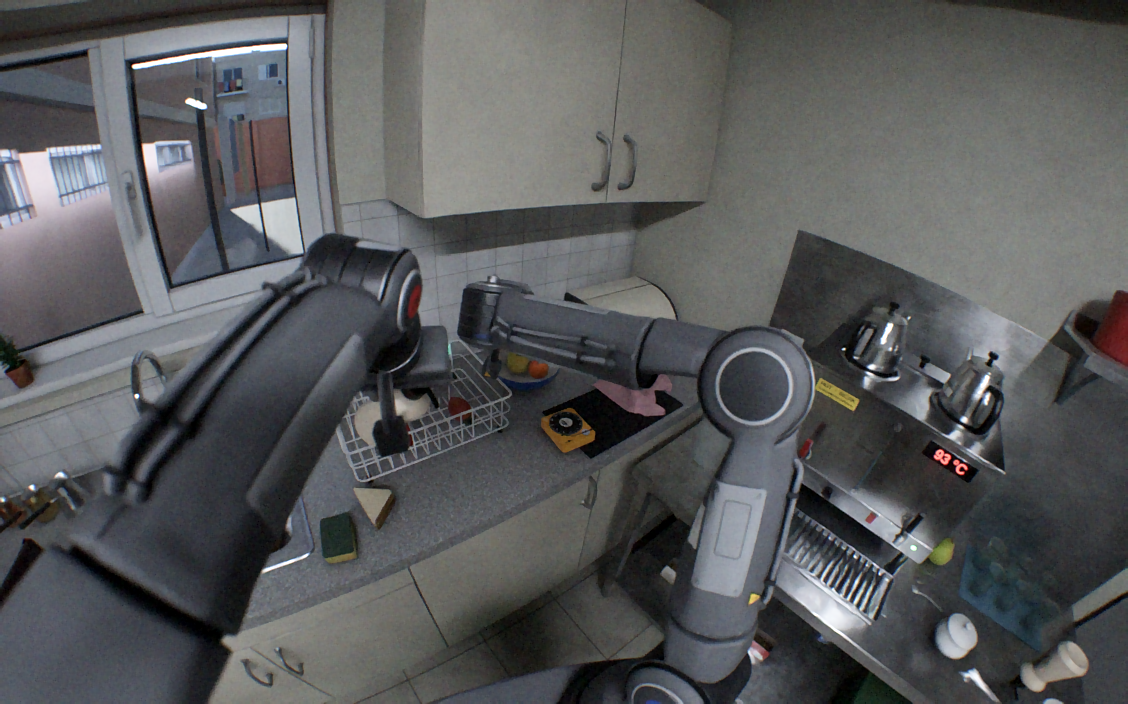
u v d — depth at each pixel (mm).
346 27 648
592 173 902
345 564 620
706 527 290
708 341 310
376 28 689
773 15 837
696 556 296
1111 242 350
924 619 537
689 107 992
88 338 621
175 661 56
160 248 711
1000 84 454
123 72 445
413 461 878
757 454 272
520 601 1192
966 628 430
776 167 1023
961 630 436
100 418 591
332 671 746
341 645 720
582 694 380
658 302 1437
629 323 353
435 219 1022
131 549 63
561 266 1386
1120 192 312
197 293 804
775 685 905
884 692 673
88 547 55
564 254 1369
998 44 419
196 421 103
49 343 546
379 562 639
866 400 664
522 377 1205
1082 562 416
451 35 561
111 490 69
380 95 782
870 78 710
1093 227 377
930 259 740
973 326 672
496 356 556
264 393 128
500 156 741
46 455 489
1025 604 473
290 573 574
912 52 593
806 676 912
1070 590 431
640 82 852
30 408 446
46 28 276
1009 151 495
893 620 556
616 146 906
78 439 553
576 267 1433
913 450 590
